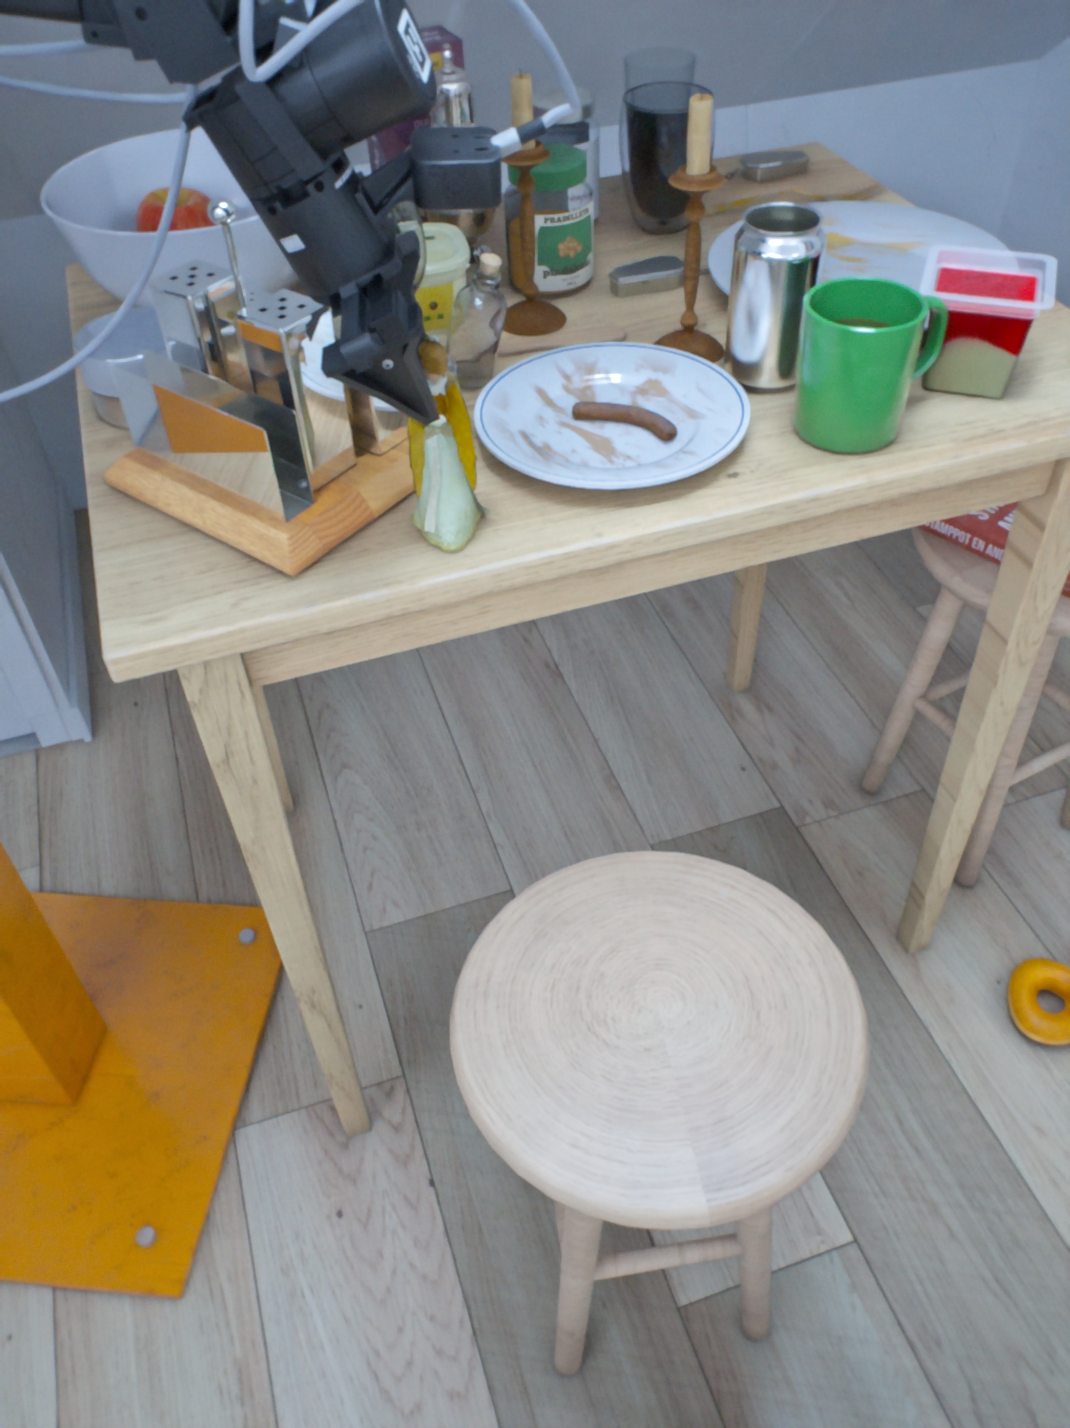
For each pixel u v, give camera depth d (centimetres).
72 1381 110.0
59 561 190.4
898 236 105.8
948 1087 127.8
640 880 93.7
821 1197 119.8
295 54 53.4
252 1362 110.6
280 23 54.0
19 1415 108.1
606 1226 118.5
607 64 174.0
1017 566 100.2
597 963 88.4
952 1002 135.3
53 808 161.9
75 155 162.7
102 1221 119.4
